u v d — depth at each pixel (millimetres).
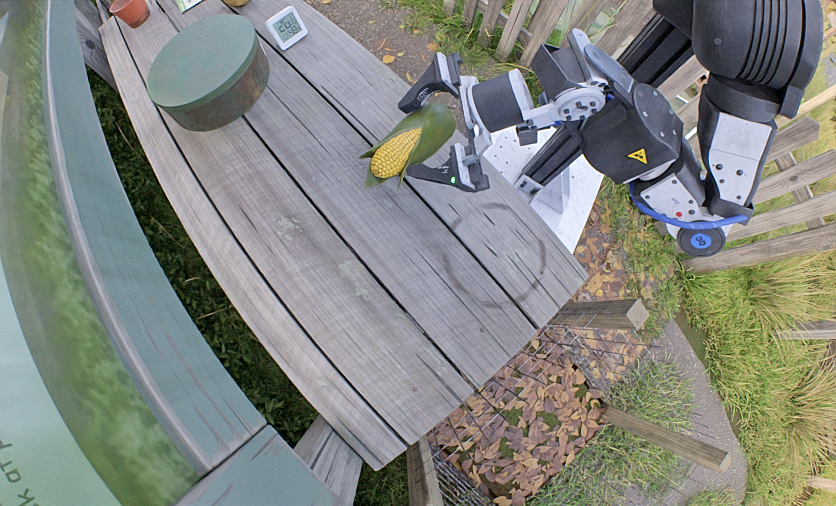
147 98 461
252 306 414
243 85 414
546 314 430
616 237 1321
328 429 387
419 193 451
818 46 70
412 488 503
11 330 89
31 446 67
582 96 240
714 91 173
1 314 85
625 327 512
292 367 404
